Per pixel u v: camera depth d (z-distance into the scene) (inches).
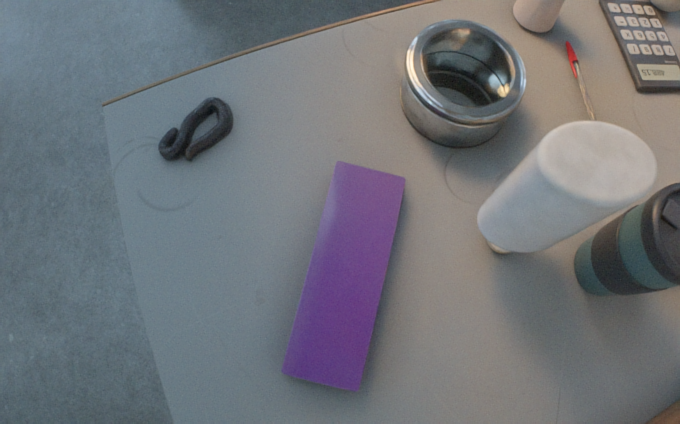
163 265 16.86
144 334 49.66
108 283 51.47
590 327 16.14
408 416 15.20
